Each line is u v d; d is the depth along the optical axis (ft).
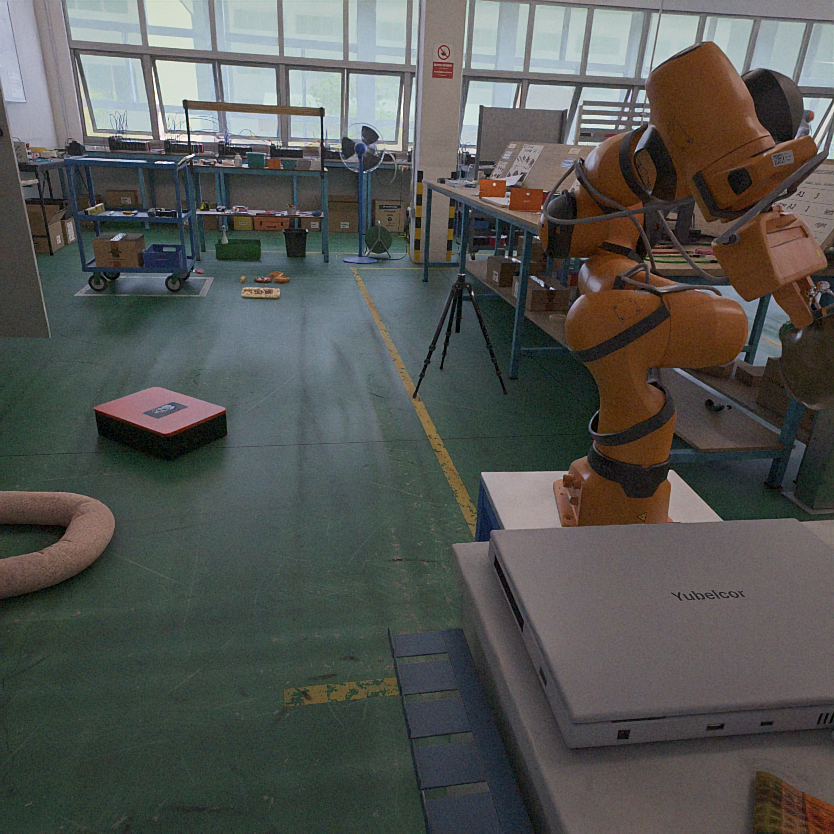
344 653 5.166
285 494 7.357
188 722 4.525
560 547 2.130
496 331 13.890
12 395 9.626
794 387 2.362
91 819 3.891
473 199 12.646
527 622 1.842
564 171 13.374
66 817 3.898
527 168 15.330
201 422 8.229
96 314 13.762
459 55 18.552
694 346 3.014
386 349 12.422
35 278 10.639
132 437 8.166
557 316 12.761
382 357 11.971
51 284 16.002
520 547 2.120
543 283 13.687
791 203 7.429
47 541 6.374
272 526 6.758
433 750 1.732
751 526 2.301
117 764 4.219
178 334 12.730
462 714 1.842
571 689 1.585
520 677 1.766
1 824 3.853
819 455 7.379
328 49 29.339
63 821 3.876
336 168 26.788
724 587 1.977
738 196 2.207
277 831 3.860
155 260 15.577
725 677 1.645
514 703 1.691
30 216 18.964
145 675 4.890
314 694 4.782
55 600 5.607
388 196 27.567
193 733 4.446
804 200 7.277
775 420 8.441
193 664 5.003
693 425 8.180
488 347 10.226
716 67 2.250
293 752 4.340
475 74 26.417
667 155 2.472
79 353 11.454
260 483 7.560
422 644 2.085
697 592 1.949
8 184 10.081
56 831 3.823
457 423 9.368
